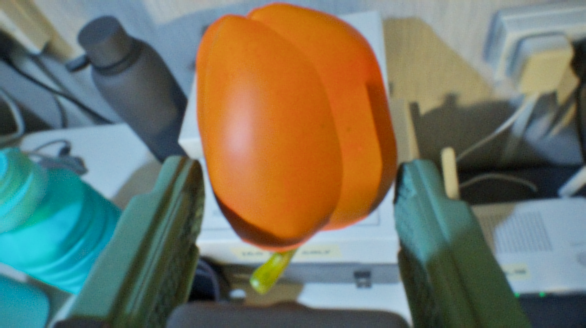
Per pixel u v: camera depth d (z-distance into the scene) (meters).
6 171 0.331
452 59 0.503
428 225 0.112
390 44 0.490
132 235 0.110
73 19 0.492
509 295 0.092
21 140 0.638
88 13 0.483
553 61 0.409
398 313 0.053
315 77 0.120
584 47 0.413
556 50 0.404
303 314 0.052
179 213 0.119
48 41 0.525
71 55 0.543
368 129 0.126
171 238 0.111
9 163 0.337
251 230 0.129
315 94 0.120
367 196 0.132
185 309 0.053
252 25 0.125
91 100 0.620
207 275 0.379
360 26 0.385
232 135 0.120
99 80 0.376
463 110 0.580
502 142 0.637
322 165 0.124
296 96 0.118
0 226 0.333
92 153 0.587
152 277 0.099
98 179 0.558
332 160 0.125
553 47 0.406
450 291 0.094
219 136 0.123
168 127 0.428
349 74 0.122
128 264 0.101
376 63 0.127
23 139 0.638
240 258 0.356
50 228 0.360
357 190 0.131
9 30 0.466
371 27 0.381
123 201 0.528
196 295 0.414
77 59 0.391
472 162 0.689
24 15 0.473
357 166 0.128
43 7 0.480
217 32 0.132
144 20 0.486
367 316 0.052
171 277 0.117
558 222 0.552
